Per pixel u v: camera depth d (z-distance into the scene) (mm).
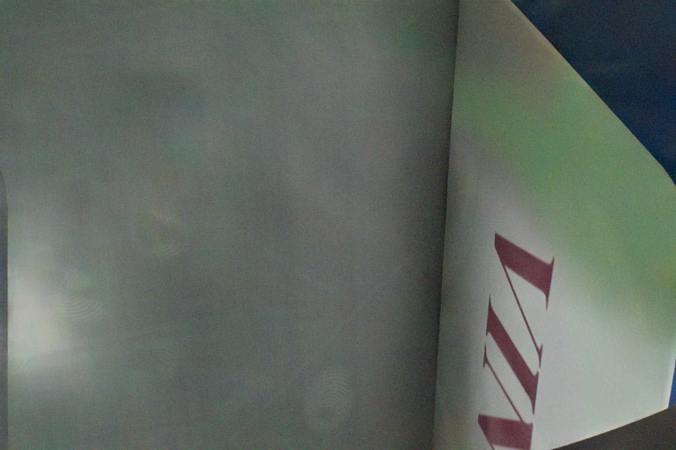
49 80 206
